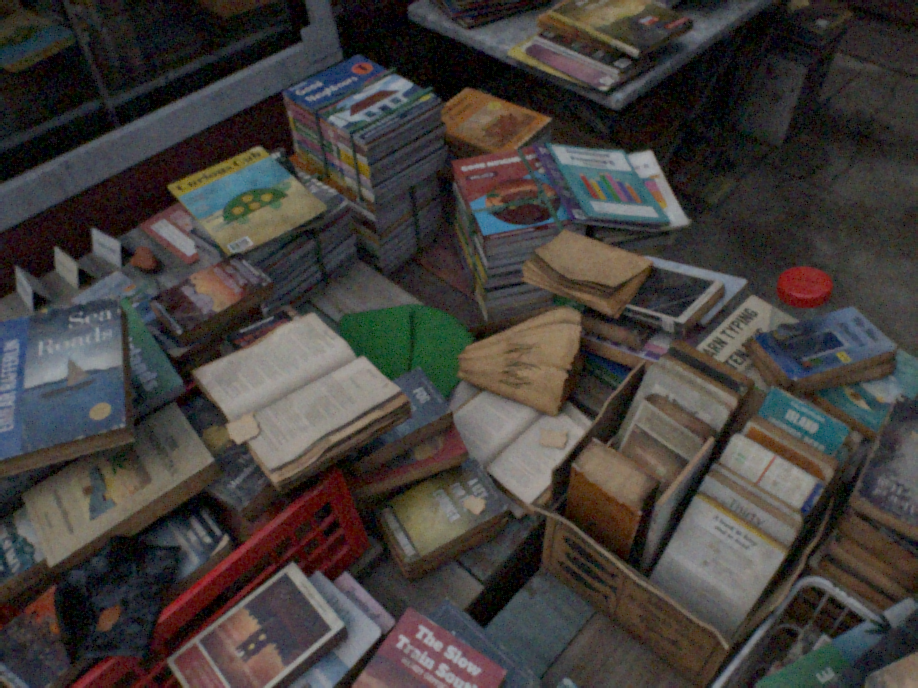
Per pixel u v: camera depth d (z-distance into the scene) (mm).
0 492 968
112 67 1637
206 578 909
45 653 847
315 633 913
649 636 1085
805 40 2610
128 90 1775
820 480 939
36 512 950
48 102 1678
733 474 985
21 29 1789
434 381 1396
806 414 1014
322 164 1629
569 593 1190
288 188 1482
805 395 1117
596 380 1391
